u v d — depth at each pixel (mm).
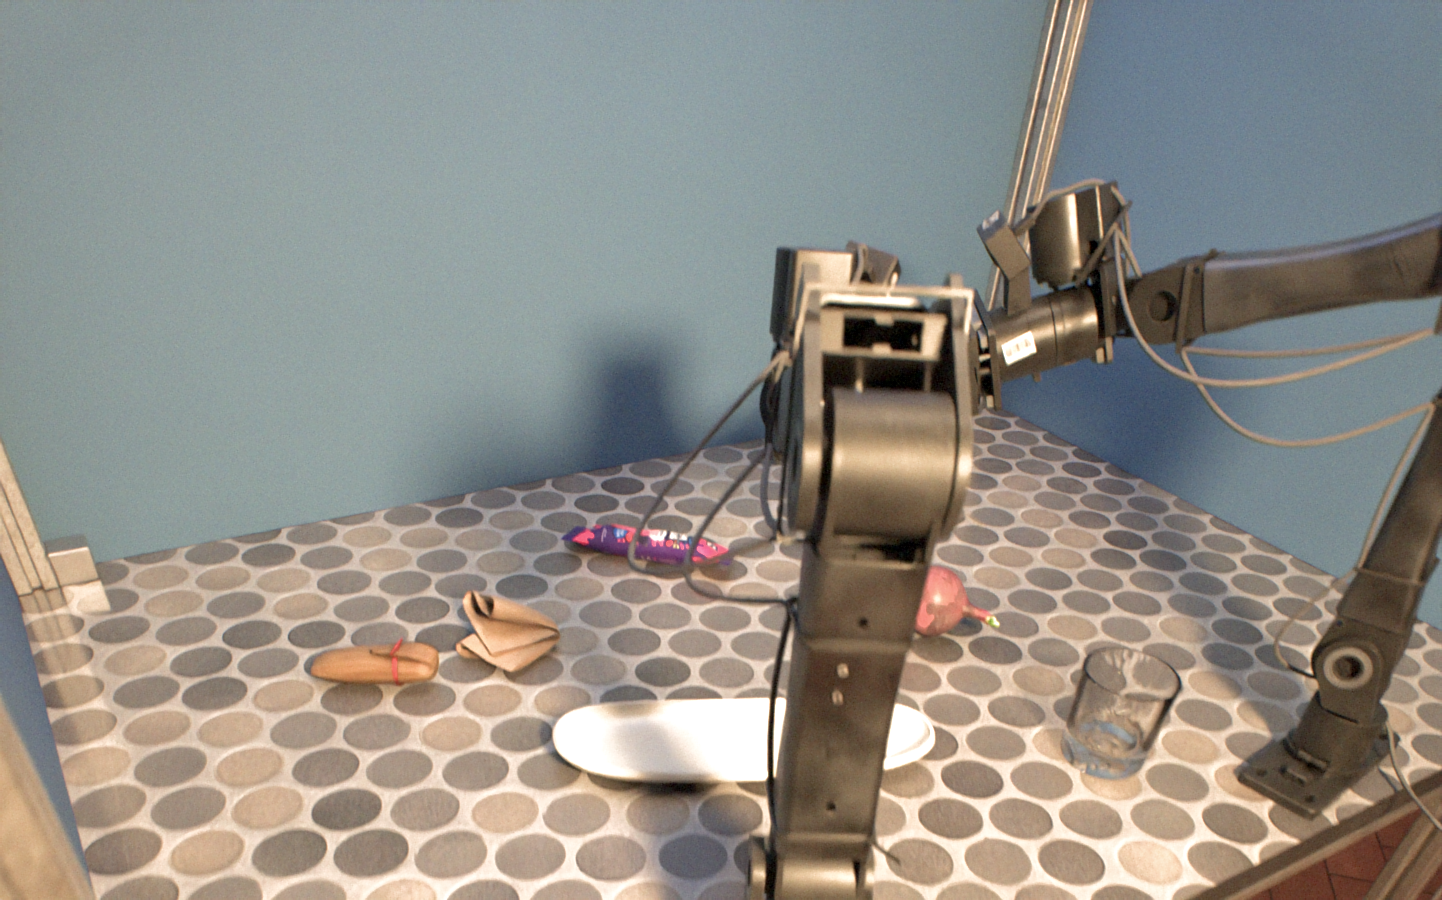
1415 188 1094
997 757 980
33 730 780
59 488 1080
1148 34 1278
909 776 951
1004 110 1394
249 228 1032
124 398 1063
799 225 1338
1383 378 1176
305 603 1107
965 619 1164
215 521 1181
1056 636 1148
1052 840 898
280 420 1153
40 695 935
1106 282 890
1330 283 790
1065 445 1556
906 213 1409
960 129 1376
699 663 1067
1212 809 942
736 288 1345
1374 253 765
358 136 1034
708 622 1127
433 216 1111
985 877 859
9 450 1038
